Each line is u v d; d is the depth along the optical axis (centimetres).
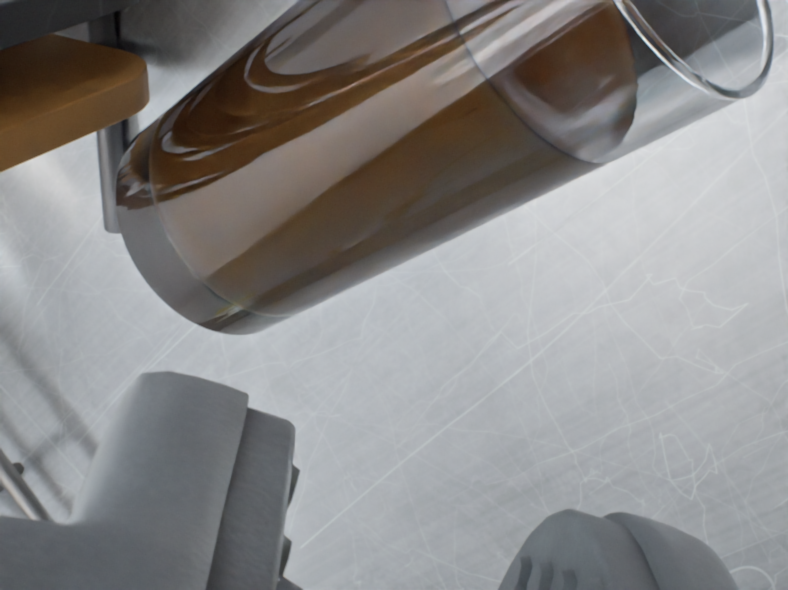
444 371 32.0
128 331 38.6
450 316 31.2
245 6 30.6
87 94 29.3
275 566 5.6
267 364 35.7
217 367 37.0
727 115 24.9
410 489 34.6
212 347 36.7
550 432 30.9
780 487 27.9
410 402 33.2
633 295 27.9
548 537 7.9
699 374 27.8
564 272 28.7
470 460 32.9
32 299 40.7
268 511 6.1
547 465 31.5
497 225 29.2
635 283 27.8
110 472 6.1
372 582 37.2
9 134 27.3
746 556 29.2
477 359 31.3
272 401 36.3
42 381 42.4
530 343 30.1
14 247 40.1
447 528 34.4
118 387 40.2
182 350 37.6
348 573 37.7
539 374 30.4
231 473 6.2
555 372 30.1
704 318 27.2
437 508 34.3
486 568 34.3
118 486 5.9
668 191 26.4
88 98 29.2
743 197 25.5
